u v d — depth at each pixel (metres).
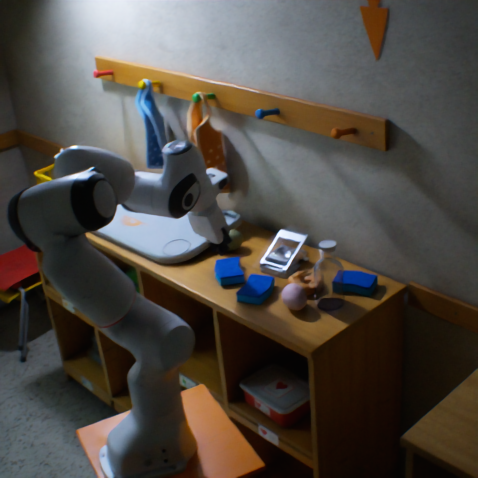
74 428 2.773
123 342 1.550
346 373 1.891
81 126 2.908
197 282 2.057
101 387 2.811
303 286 1.942
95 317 1.444
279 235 2.106
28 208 1.364
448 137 1.701
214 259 2.159
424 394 2.086
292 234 2.092
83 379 2.893
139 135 2.632
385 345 1.984
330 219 2.094
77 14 2.626
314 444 1.905
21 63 3.081
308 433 2.006
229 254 2.177
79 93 2.824
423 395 2.091
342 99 1.891
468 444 1.491
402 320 2.007
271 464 2.388
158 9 2.284
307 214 2.155
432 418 1.568
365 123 1.843
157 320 1.505
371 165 1.907
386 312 1.937
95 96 2.747
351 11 1.759
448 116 1.679
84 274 1.365
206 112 2.310
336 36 1.823
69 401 2.914
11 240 3.498
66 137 3.032
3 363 3.167
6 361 3.178
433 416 1.573
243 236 2.266
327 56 1.870
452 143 1.700
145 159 2.663
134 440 1.638
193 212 1.879
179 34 2.258
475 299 1.825
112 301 1.426
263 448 2.331
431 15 1.605
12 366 3.143
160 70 2.368
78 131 2.941
